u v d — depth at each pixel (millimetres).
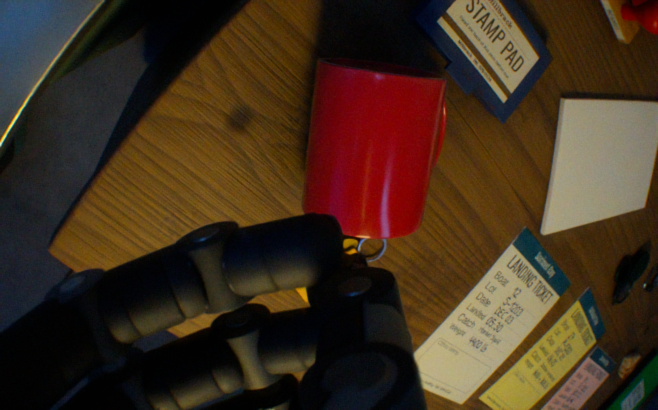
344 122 256
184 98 283
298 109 313
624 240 520
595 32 374
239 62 287
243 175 319
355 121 253
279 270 95
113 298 89
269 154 319
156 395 96
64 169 1056
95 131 1053
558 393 619
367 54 314
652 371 748
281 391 115
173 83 278
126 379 92
